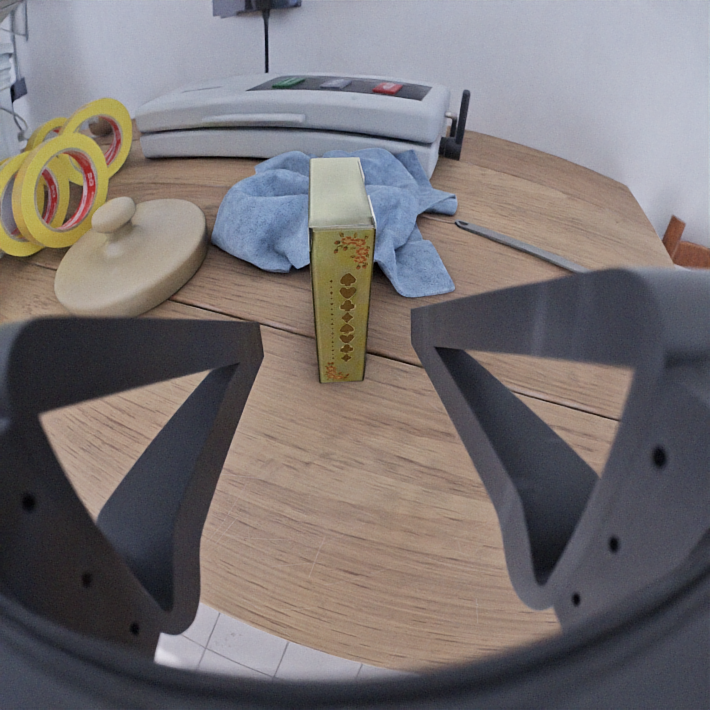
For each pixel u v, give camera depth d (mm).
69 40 399
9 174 197
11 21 266
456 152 335
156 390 185
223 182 331
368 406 185
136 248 224
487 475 61
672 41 202
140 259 217
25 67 437
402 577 134
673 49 213
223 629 755
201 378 191
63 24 354
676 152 340
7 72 169
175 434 64
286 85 303
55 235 244
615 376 199
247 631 760
